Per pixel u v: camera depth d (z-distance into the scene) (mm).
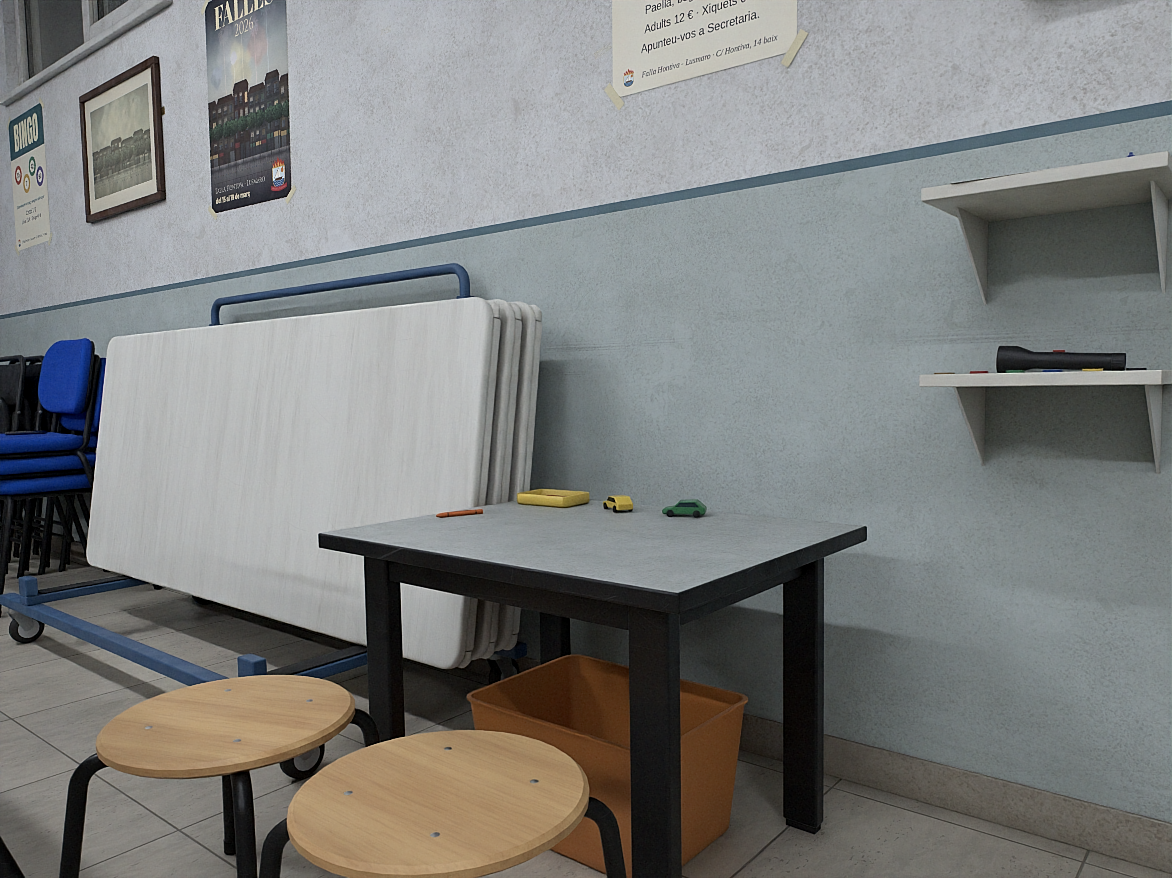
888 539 1512
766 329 1634
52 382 3224
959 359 1417
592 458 1924
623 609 1081
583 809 896
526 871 1304
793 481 1619
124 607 2937
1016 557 1382
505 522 1476
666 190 1756
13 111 3973
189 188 2989
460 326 1759
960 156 1396
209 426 2373
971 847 1350
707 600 1009
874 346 1505
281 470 2129
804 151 1564
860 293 1515
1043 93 1316
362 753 1026
